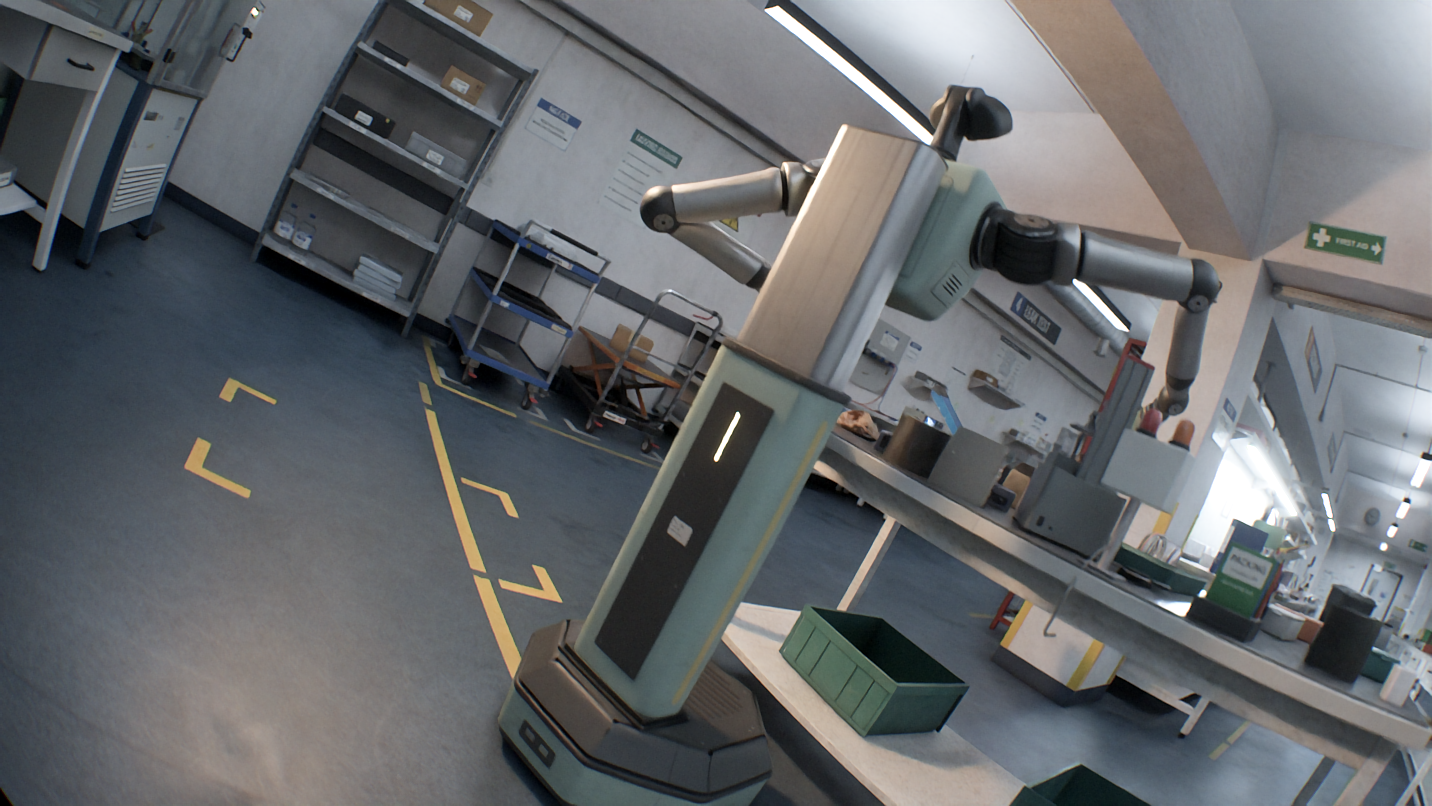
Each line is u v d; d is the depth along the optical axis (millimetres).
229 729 632
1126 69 2090
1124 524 956
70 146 1269
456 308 4253
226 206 3348
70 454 846
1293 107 2643
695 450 1136
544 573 1954
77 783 257
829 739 1295
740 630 1744
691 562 1064
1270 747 2483
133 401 1234
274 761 643
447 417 2899
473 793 869
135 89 1573
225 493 1242
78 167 1477
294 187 3596
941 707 1485
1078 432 8673
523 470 2800
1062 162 4022
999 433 7636
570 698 1026
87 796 255
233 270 2827
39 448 756
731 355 1166
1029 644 2869
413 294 4086
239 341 2127
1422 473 4106
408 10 3606
